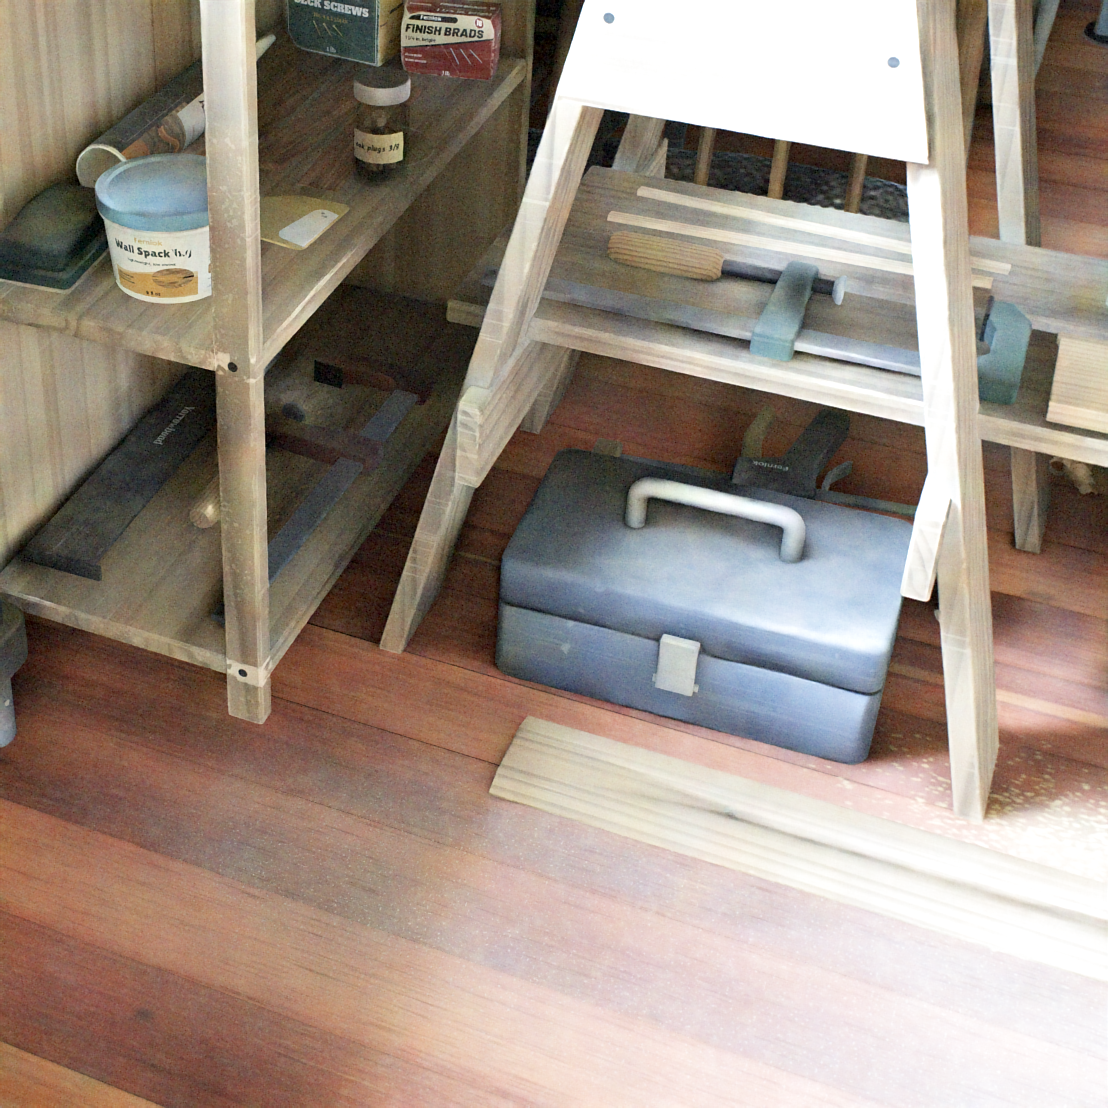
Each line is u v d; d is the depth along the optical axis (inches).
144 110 58.26
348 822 53.14
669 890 50.95
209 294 52.22
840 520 57.45
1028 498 62.38
